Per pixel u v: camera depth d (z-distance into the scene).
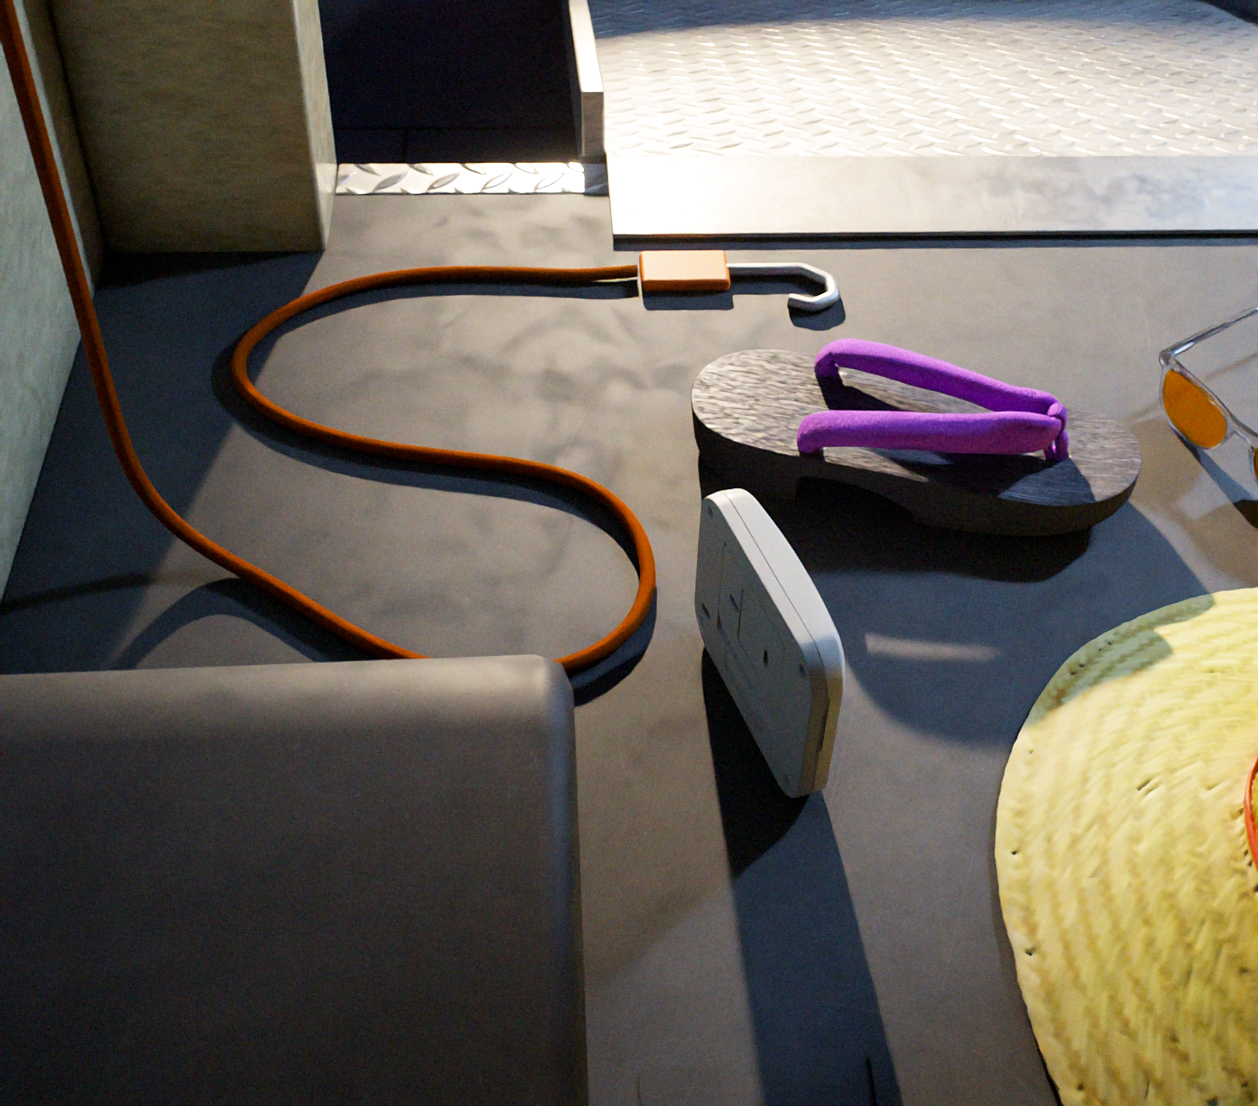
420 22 2.363
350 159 2.094
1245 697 0.748
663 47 1.425
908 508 0.853
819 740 0.688
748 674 0.742
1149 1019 0.636
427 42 2.322
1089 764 0.733
